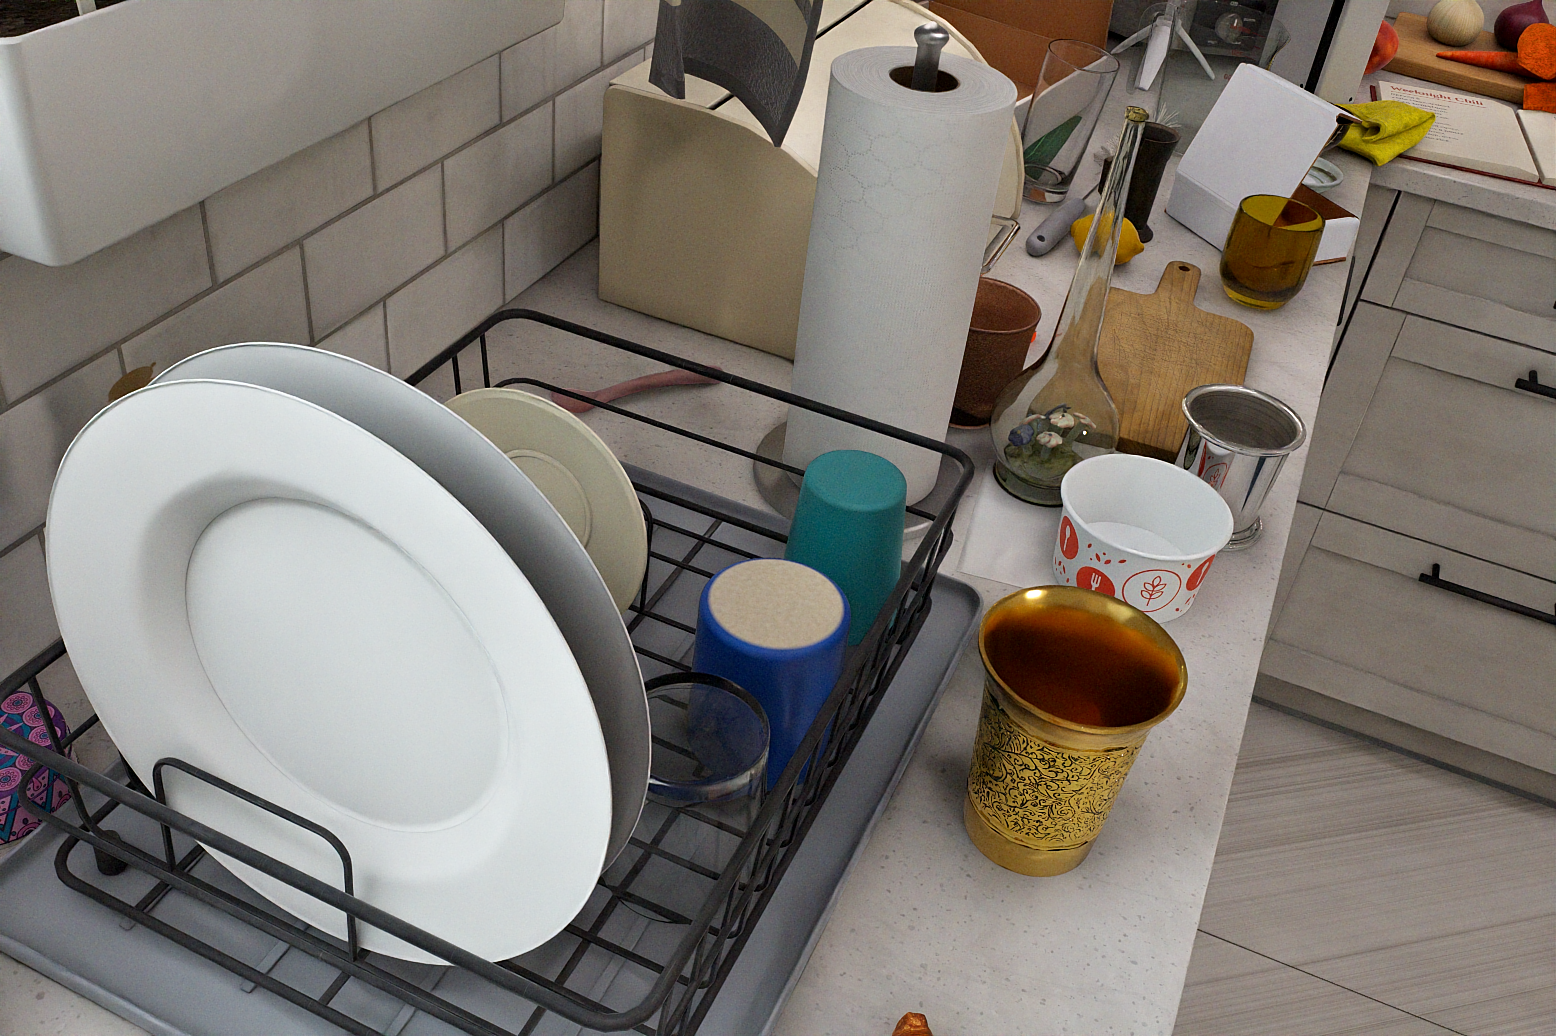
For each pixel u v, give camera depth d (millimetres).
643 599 805
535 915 547
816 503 762
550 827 522
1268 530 985
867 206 807
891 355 860
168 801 615
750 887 598
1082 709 735
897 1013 646
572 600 504
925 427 906
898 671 825
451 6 751
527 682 492
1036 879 716
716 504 929
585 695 478
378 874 586
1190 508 925
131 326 752
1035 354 1152
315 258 880
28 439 711
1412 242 1659
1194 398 953
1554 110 1746
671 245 1091
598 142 1181
